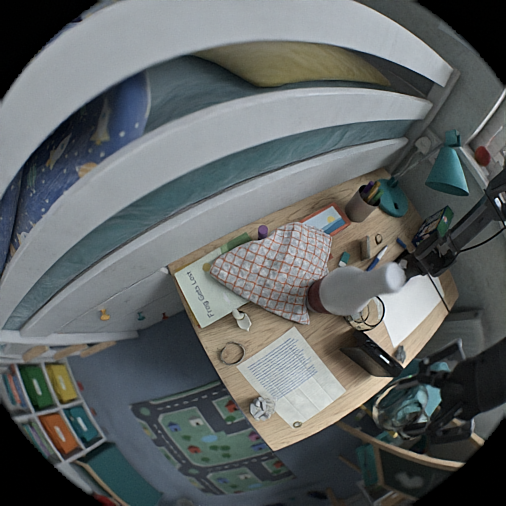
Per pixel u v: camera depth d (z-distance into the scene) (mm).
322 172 382
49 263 170
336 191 526
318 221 462
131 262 319
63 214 139
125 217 244
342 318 413
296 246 403
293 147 295
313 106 197
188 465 649
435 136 329
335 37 95
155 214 275
